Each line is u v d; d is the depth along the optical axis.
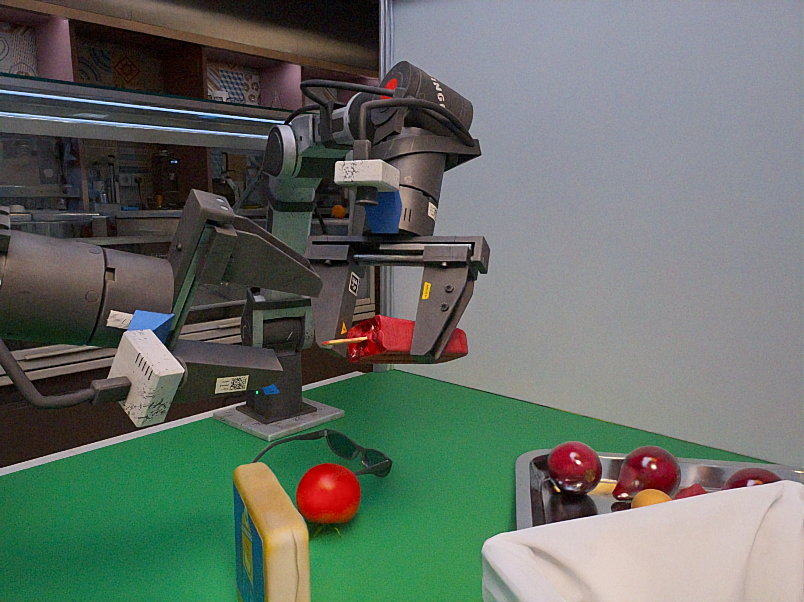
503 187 1.021
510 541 0.349
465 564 0.578
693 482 0.732
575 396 0.978
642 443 0.865
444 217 1.108
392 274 1.200
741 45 0.776
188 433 0.896
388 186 0.453
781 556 0.404
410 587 0.544
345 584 0.548
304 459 0.807
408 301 1.187
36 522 0.653
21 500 0.700
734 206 0.800
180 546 0.607
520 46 0.973
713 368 0.839
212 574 0.563
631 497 0.685
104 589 0.542
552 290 0.984
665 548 0.378
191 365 0.414
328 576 0.559
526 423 0.939
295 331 0.922
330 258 0.509
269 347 0.905
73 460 0.805
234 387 0.440
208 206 0.361
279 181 0.803
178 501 0.697
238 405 1.025
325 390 1.096
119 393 0.320
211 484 0.737
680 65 0.824
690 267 0.844
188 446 0.849
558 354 0.989
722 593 0.382
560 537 0.357
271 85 4.866
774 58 0.755
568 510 0.676
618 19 0.870
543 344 1.005
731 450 0.836
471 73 1.037
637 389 0.911
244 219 0.397
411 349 0.466
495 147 1.023
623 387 0.925
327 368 2.207
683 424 0.874
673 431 0.884
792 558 0.401
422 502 0.695
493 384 1.079
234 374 0.434
